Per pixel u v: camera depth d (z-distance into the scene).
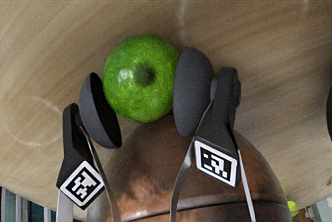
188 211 0.125
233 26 0.142
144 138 0.152
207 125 0.105
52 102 0.143
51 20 0.097
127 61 0.105
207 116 0.121
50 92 0.135
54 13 0.094
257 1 0.130
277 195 0.160
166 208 0.125
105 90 0.111
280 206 0.157
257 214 0.139
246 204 0.137
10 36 0.087
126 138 0.164
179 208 0.126
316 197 0.514
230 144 0.101
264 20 0.143
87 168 0.107
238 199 0.137
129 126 0.191
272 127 0.247
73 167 0.101
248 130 0.241
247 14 0.137
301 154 0.316
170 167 0.135
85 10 0.102
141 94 0.110
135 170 0.136
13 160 0.171
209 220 0.125
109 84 0.108
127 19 0.118
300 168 0.354
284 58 0.174
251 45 0.158
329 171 0.400
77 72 0.133
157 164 0.136
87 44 0.120
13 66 0.104
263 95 0.203
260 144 0.268
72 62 0.125
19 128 0.146
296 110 0.233
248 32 0.148
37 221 1.464
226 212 0.130
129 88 0.107
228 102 0.110
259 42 0.157
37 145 0.170
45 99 0.138
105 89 0.111
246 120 0.226
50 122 0.157
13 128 0.143
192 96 0.112
